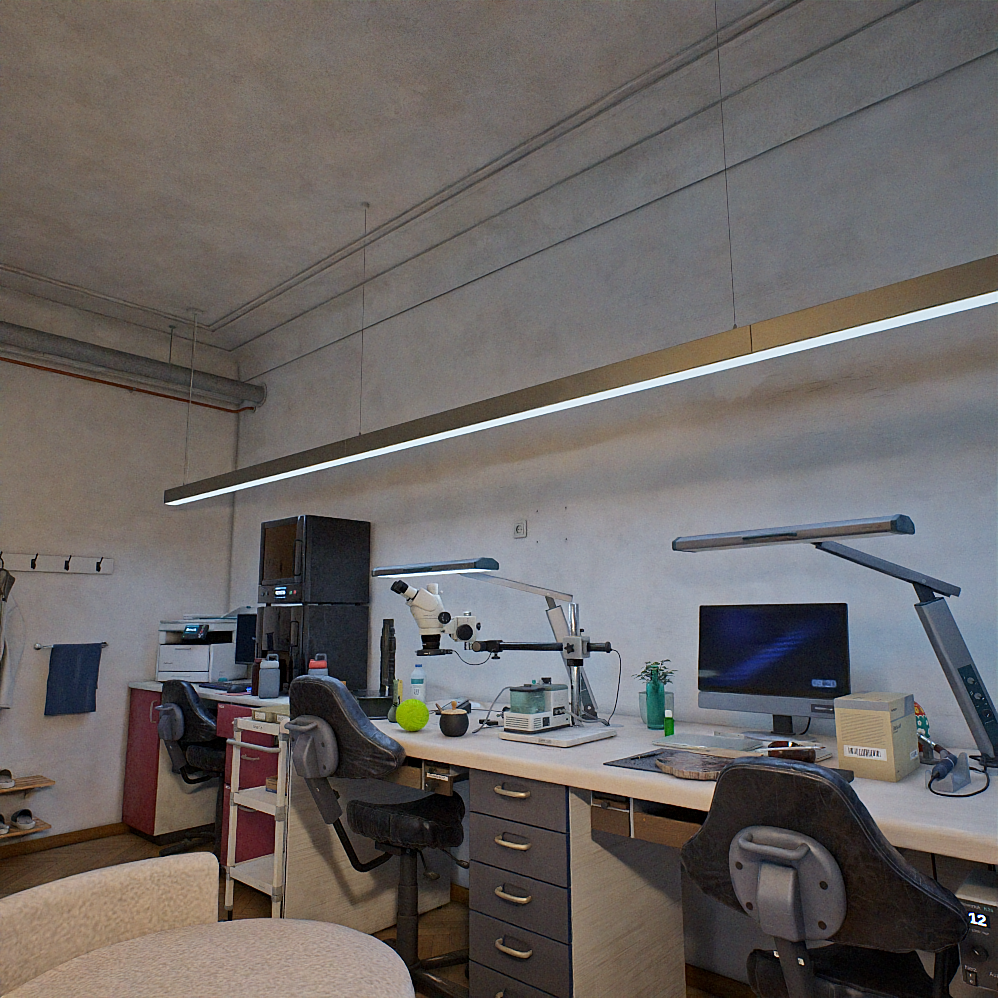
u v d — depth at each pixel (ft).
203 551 17.300
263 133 9.835
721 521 9.255
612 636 10.153
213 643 15.760
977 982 4.485
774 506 8.815
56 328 15.389
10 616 14.033
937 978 4.689
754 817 4.782
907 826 4.679
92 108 9.337
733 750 6.810
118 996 5.368
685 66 8.645
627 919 7.057
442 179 10.889
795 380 8.820
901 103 8.359
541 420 11.504
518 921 6.768
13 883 12.391
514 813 6.946
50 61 8.550
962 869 6.757
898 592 7.795
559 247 11.671
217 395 17.807
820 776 4.516
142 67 8.651
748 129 9.485
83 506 15.458
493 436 12.183
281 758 9.868
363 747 7.499
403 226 12.101
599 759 6.803
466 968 8.959
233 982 5.439
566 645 8.460
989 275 5.493
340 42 8.294
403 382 13.995
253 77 8.820
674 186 10.265
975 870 5.050
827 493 8.412
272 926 6.501
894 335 8.121
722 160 9.772
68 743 14.750
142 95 9.111
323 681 7.663
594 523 10.583
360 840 10.248
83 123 9.617
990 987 4.444
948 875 6.825
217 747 15.051
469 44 8.335
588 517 10.668
